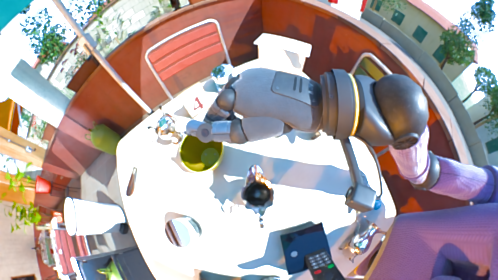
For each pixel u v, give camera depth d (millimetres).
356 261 173
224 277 209
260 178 209
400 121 53
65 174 805
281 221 265
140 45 739
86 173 1163
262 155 331
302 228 232
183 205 295
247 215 279
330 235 230
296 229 253
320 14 528
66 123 542
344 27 454
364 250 147
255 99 101
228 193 302
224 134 117
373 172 272
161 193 309
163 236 258
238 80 111
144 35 687
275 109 101
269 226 263
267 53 267
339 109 79
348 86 73
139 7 1264
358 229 218
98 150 1206
